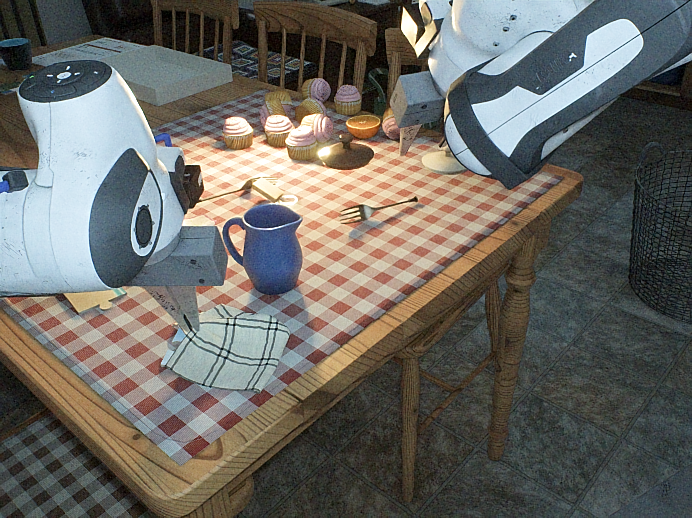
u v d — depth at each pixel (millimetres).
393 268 943
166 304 737
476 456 1592
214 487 661
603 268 2254
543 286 2175
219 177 1212
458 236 1012
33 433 1052
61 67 501
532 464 1568
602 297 2115
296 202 1121
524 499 1486
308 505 1489
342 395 918
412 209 1089
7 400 1797
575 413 1700
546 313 2054
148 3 2713
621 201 2652
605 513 1450
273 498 1507
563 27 441
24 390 1829
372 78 3306
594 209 2603
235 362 777
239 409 719
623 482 1518
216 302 886
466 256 966
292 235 861
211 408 721
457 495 1500
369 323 838
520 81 485
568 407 1718
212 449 674
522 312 1320
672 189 2727
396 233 1025
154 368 778
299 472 1567
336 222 1060
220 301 887
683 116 3403
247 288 911
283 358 787
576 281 2194
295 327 836
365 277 926
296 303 879
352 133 1331
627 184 2776
